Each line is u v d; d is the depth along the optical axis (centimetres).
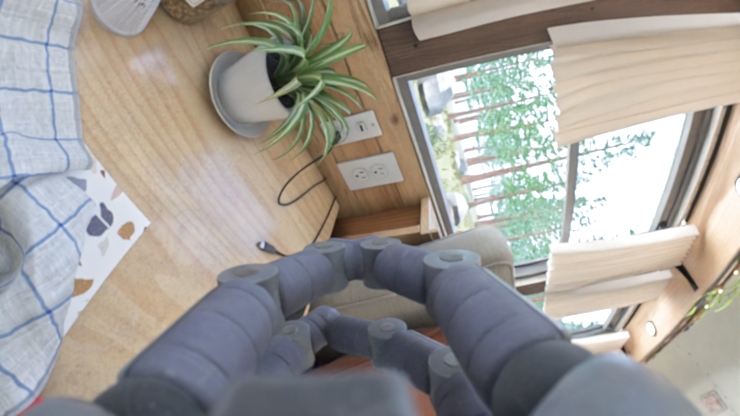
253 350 5.4
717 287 56.3
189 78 27.6
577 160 58.1
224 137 32.0
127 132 19.5
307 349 11.5
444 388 8.3
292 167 45.8
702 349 82.5
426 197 57.7
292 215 42.8
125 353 14.2
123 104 19.4
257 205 35.5
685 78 36.5
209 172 28.6
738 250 44.6
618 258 63.4
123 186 18.3
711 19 31.4
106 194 16.6
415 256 10.5
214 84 31.0
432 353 10.1
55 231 10.7
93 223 15.0
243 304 6.3
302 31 32.2
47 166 11.1
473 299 6.6
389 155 51.9
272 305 7.5
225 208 29.8
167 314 19.0
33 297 8.1
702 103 38.9
